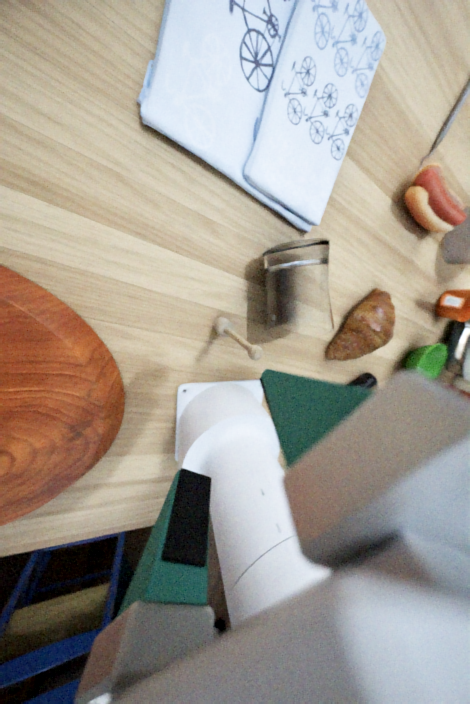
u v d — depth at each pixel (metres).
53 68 0.132
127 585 1.312
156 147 0.164
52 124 0.140
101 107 0.146
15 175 0.142
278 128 0.180
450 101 0.255
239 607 0.108
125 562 1.411
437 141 0.262
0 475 0.179
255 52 0.164
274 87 0.170
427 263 0.345
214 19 0.145
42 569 1.117
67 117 0.142
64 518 0.247
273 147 0.183
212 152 0.171
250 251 0.223
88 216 0.163
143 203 0.173
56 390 0.173
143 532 1.453
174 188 0.178
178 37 0.141
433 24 0.215
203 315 0.227
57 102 0.138
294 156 0.194
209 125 0.164
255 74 0.168
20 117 0.134
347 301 0.304
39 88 0.133
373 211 0.267
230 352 0.257
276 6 0.158
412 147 0.256
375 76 0.210
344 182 0.237
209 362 0.250
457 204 0.282
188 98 0.154
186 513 0.074
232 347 0.255
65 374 0.172
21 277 0.157
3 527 0.222
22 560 1.162
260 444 0.198
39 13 0.124
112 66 0.141
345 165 0.231
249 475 0.161
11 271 0.154
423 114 0.246
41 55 0.129
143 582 0.059
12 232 0.150
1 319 0.144
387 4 0.192
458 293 0.370
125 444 0.244
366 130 0.226
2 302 0.142
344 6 0.166
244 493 0.149
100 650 0.052
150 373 0.226
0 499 0.186
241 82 0.165
